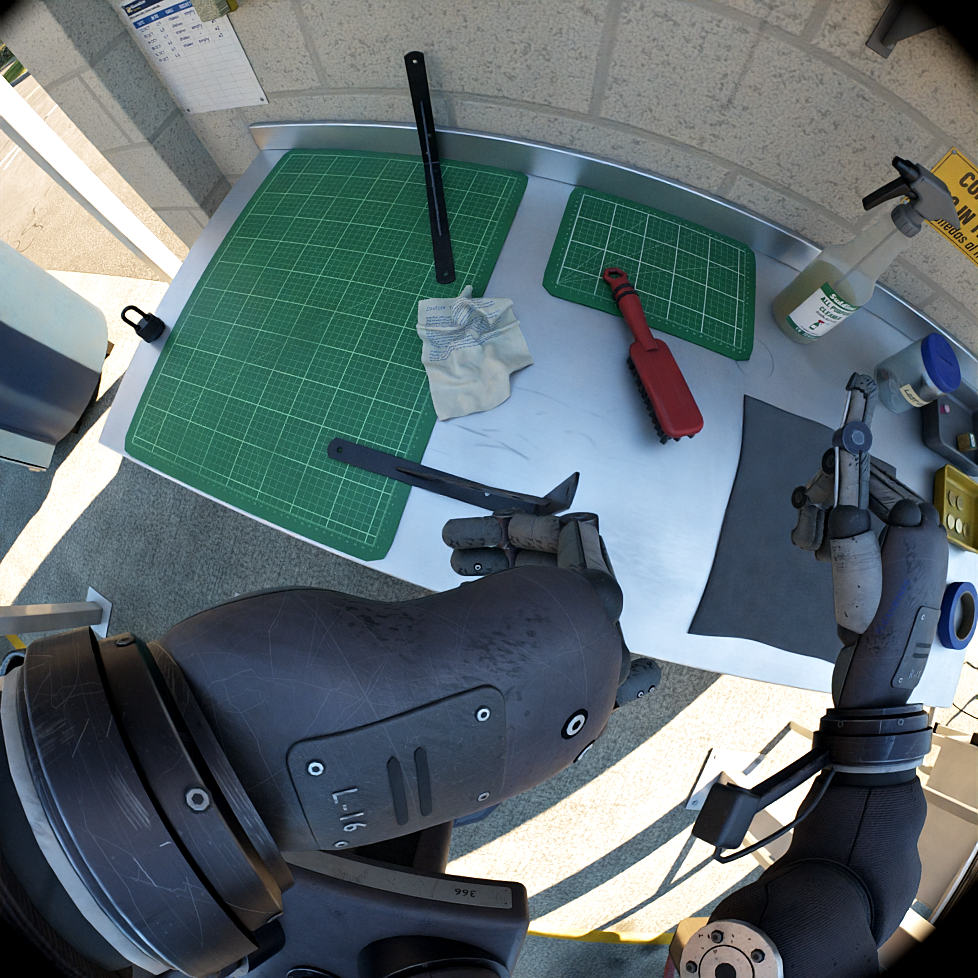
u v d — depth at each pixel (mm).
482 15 317
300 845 57
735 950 66
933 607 116
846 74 206
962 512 406
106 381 1562
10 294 911
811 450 446
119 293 1663
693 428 401
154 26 314
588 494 456
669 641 420
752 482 443
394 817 61
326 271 527
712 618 418
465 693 68
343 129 533
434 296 509
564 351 489
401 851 662
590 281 502
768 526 433
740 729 1157
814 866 90
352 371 495
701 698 1194
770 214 446
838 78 216
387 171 560
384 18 337
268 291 528
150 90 429
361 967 248
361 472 471
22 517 1469
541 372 485
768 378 469
